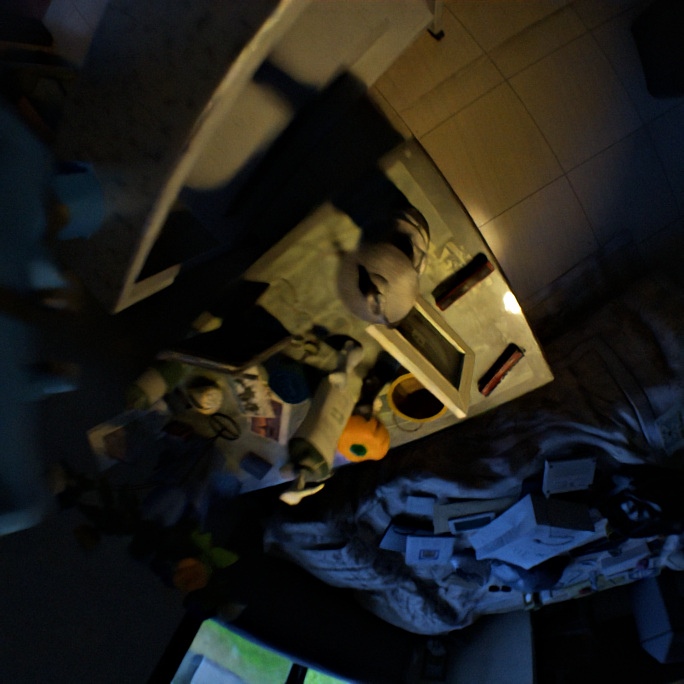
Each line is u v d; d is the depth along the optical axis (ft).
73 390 4.245
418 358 1.461
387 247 0.855
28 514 0.272
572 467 2.856
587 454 2.859
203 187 3.361
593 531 2.913
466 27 2.731
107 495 2.103
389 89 3.309
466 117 3.247
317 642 4.565
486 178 3.509
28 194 0.380
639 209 3.058
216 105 1.485
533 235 3.643
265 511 5.354
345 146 3.759
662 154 2.656
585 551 3.628
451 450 3.786
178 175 1.763
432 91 3.202
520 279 3.934
